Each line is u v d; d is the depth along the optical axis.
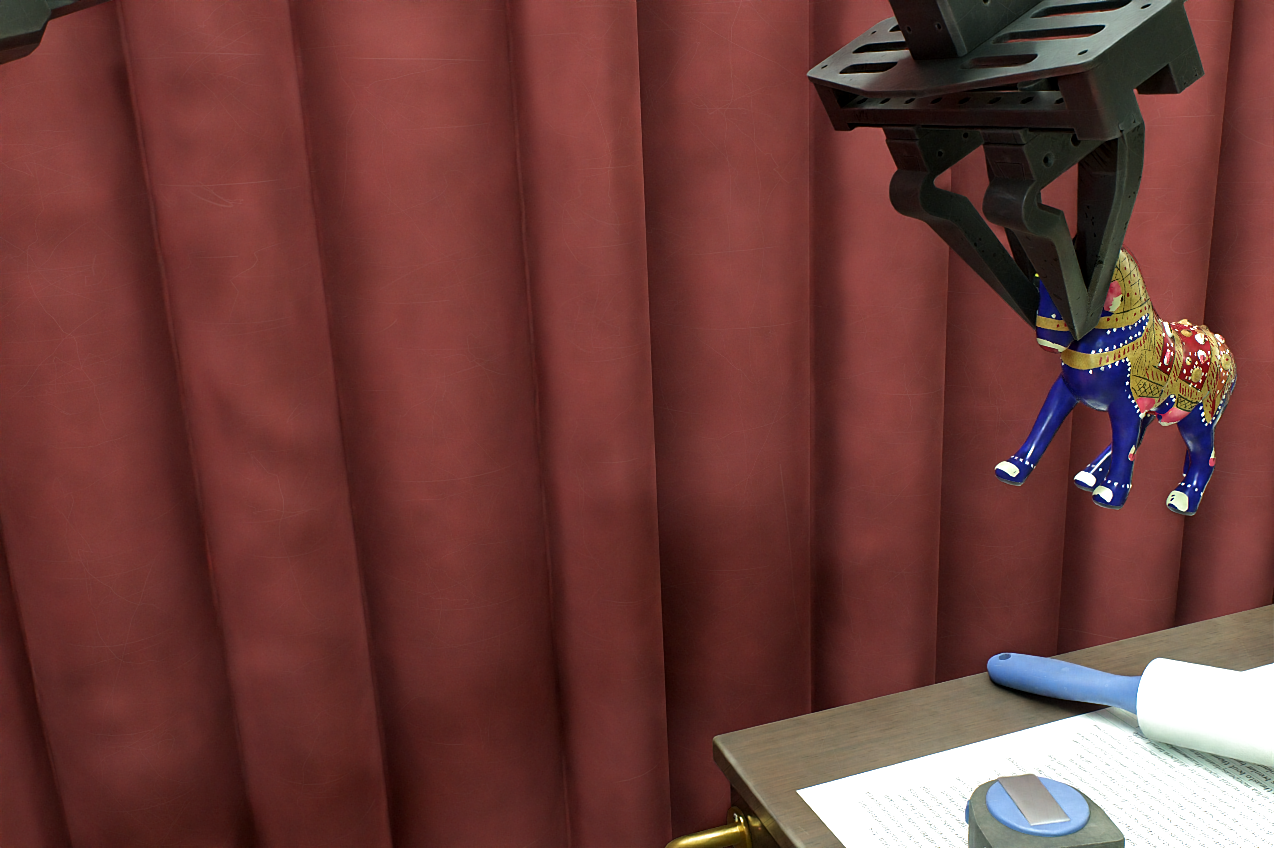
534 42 0.752
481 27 0.738
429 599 0.818
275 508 0.743
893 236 0.846
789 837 0.683
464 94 0.734
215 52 0.662
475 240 0.760
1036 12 0.373
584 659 0.870
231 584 0.779
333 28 0.717
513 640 0.847
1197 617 1.080
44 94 0.649
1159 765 0.729
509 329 0.799
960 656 1.017
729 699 0.923
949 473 0.977
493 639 0.836
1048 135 0.364
